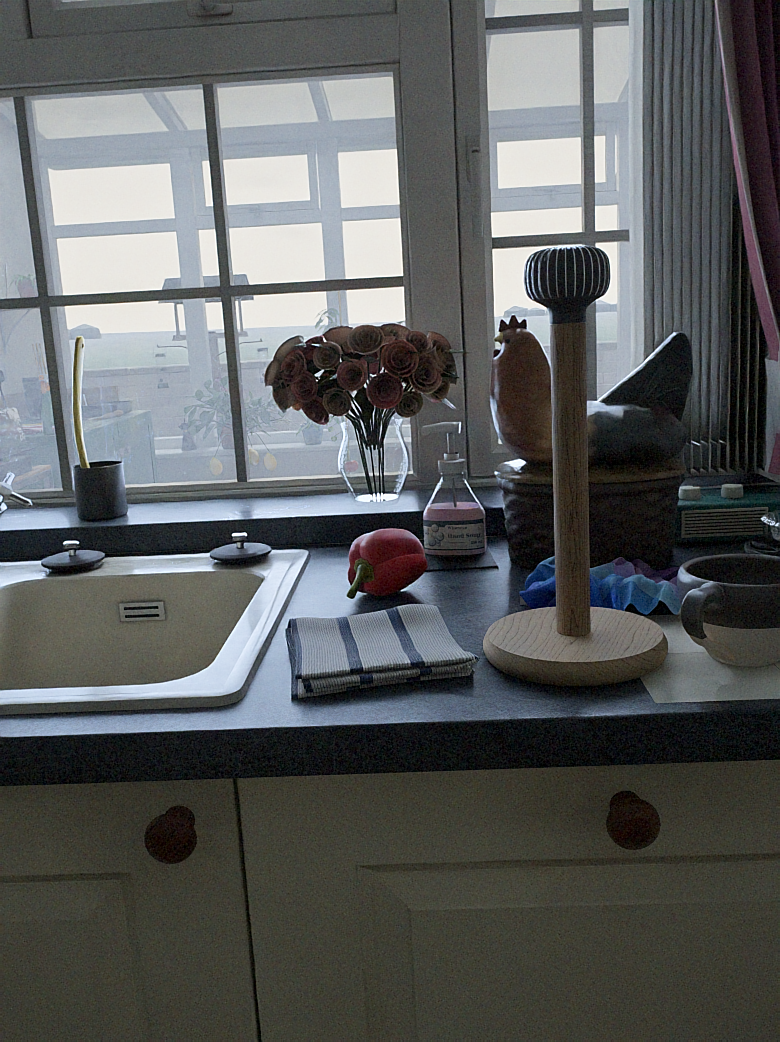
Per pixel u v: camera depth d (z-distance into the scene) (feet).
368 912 2.537
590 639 2.593
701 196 4.051
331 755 2.318
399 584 3.285
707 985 2.525
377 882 2.521
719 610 2.440
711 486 4.033
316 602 3.346
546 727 2.284
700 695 2.361
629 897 2.490
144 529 4.250
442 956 2.534
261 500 4.663
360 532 4.219
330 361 3.956
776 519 3.812
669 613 3.011
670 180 4.099
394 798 2.443
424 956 2.536
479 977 2.544
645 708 2.305
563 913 2.496
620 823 2.303
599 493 3.428
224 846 2.488
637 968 2.522
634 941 2.506
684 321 4.306
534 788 2.424
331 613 3.208
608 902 2.489
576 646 2.545
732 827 2.428
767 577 2.678
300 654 2.645
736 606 2.416
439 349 4.015
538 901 2.501
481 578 3.537
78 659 3.850
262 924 2.532
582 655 2.476
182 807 2.461
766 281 3.528
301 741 2.313
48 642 3.835
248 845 2.485
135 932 2.559
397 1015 2.596
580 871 2.495
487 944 2.522
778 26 3.421
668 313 4.261
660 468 3.471
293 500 4.615
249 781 2.447
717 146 4.087
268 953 2.549
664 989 2.532
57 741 2.335
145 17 4.374
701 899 2.478
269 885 2.507
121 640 3.831
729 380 4.193
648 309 4.292
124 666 3.848
